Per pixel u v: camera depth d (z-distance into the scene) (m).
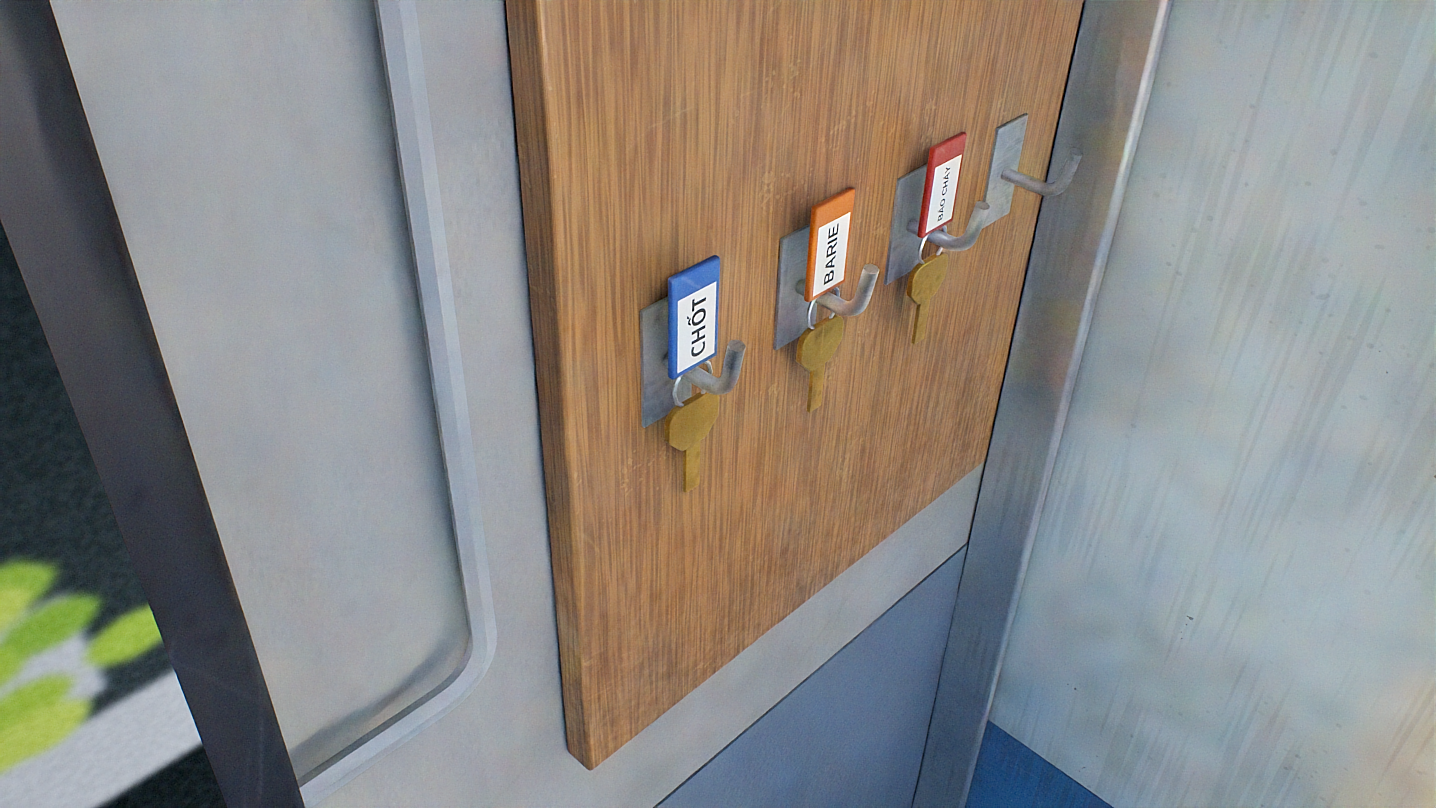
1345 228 0.526
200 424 0.315
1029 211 0.582
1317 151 0.520
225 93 0.280
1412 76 0.481
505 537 0.430
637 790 0.596
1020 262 0.601
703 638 0.535
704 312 0.399
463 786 0.482
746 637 0.566
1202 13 0.530
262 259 0.307
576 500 0.420
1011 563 0.753
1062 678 0.777
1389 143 0.498
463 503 0.378
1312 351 0.561
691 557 0.496
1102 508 0.692
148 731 0.189
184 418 0.311
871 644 0.733
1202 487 0.637
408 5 0.284
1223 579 0.653
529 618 0.463
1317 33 0.500
